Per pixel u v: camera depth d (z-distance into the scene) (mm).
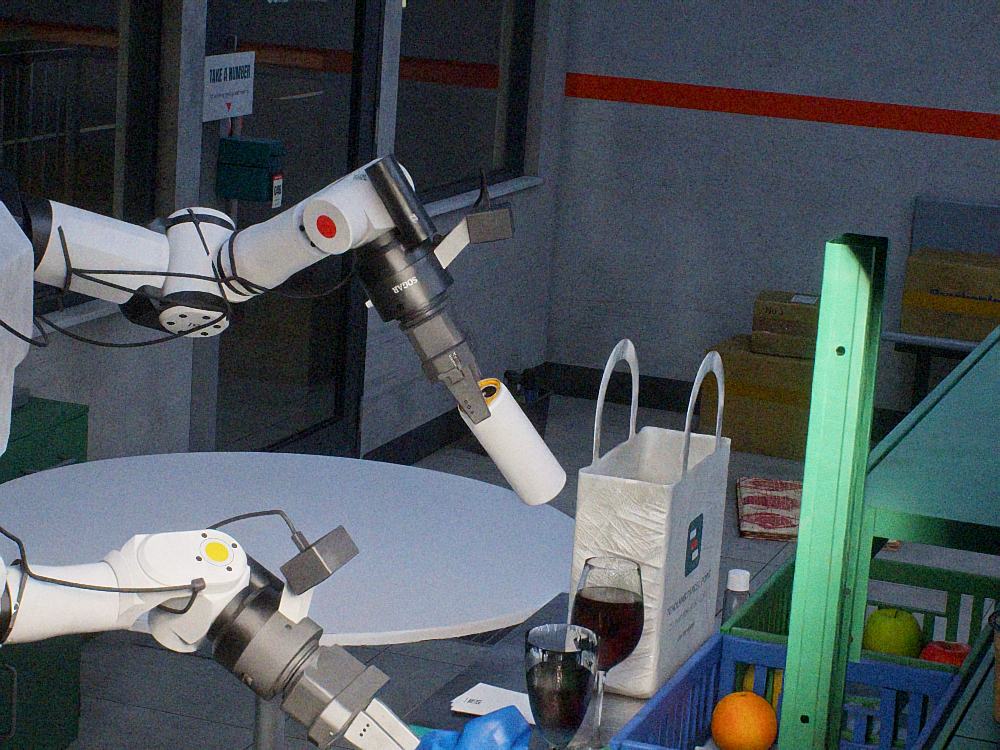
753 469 7444
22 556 2222
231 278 2654
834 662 1698
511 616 3429
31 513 3769
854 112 7776
